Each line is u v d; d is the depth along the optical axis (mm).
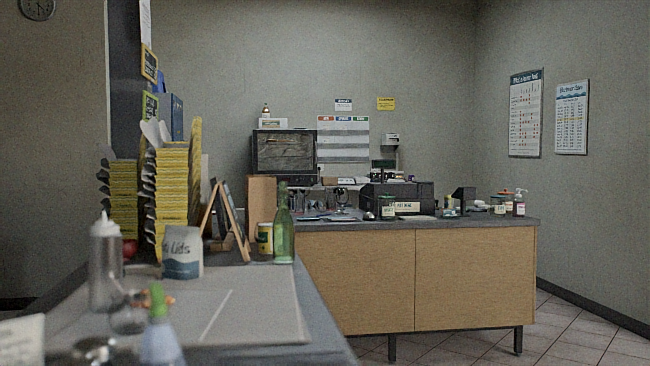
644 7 3697
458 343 3615
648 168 3676
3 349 890
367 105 6140
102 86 4354
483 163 6124
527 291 3325
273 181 2504
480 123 6188
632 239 3832
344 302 3142
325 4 5988
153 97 2777
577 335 3767
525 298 3326
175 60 5772
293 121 6017
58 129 4322
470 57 6299
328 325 1344
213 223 3088
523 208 3338
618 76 3953
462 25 6257
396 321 3201
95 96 4350
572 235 4515
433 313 3235
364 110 6139
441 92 6271
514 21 5412
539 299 4645
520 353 3441
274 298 1555
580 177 4402
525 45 5212
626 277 3896
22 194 4312
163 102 4869
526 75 5171
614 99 3998
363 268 3146
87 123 4354
